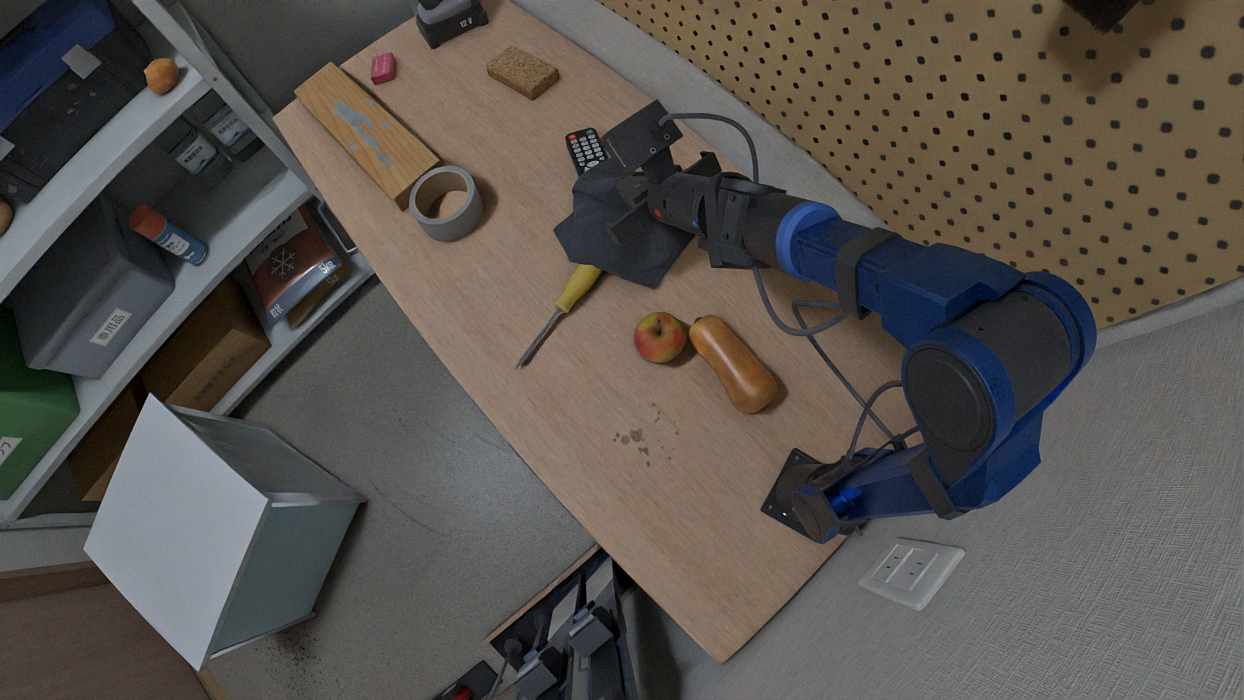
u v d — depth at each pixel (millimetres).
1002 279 192
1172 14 165
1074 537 248
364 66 751
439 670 1226
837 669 357
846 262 262
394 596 1284
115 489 857
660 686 597
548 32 762
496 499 1370
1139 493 220
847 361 607
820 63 425
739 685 457
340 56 1179
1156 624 154
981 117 325
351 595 1279
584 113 708
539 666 639
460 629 1263
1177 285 254
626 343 612
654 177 474
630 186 550
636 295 629
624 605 1185
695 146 692
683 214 445
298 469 1227
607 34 683
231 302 1265
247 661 1196
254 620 949
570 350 609
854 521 367
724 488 566
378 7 1140
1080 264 326
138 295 858
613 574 1032
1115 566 201
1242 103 160
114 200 914
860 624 390
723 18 475
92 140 603
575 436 582
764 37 454
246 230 986
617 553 546
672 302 626
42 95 489
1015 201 349
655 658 707
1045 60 248
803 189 616
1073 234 316
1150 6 172
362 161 646
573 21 719
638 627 927
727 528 553
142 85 619
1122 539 209
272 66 1037
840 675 347
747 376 546
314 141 705
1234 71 155
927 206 444
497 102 716
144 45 637
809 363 606
